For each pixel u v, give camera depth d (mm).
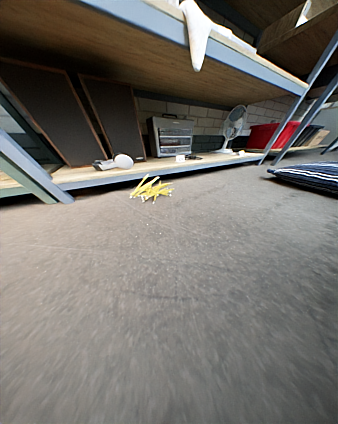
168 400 99
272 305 155
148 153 904
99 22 265
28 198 477
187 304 158
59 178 377
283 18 639
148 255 227
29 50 340
